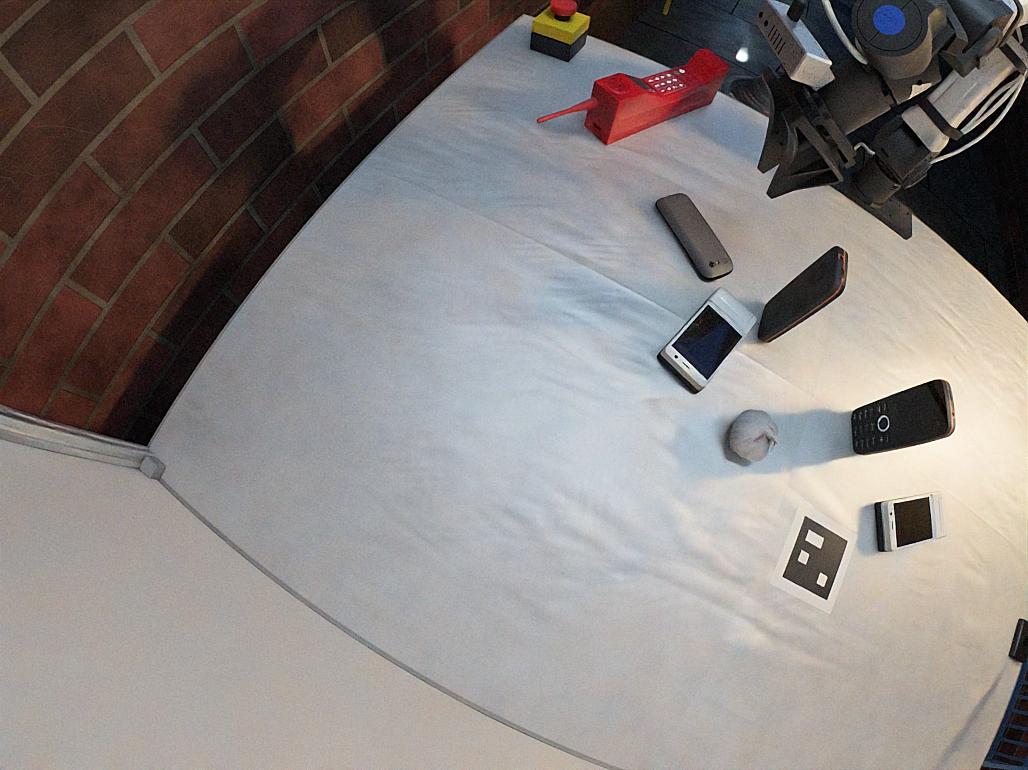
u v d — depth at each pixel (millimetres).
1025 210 1326
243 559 358
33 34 176
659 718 331
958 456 411
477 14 738
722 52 1713
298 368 421
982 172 1678
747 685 339
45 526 182
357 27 516
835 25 211
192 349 575
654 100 483
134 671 146
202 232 491
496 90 550
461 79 556
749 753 315
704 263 455
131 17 251
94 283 373
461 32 735
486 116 532
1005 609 344
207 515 373
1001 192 1541
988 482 400
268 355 424
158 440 392
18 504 174
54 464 246
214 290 563
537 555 376
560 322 444
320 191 667
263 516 376
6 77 176
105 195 337
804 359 442
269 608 304
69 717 94
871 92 245
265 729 172
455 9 672
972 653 330
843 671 338
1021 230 1349
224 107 416
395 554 372
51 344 347
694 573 373
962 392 439
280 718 188
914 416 327
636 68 581
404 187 491
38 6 163
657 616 361
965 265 509
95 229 345
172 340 529
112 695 123
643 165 515
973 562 368
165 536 292
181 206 439
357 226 473
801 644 350
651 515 389
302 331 433
